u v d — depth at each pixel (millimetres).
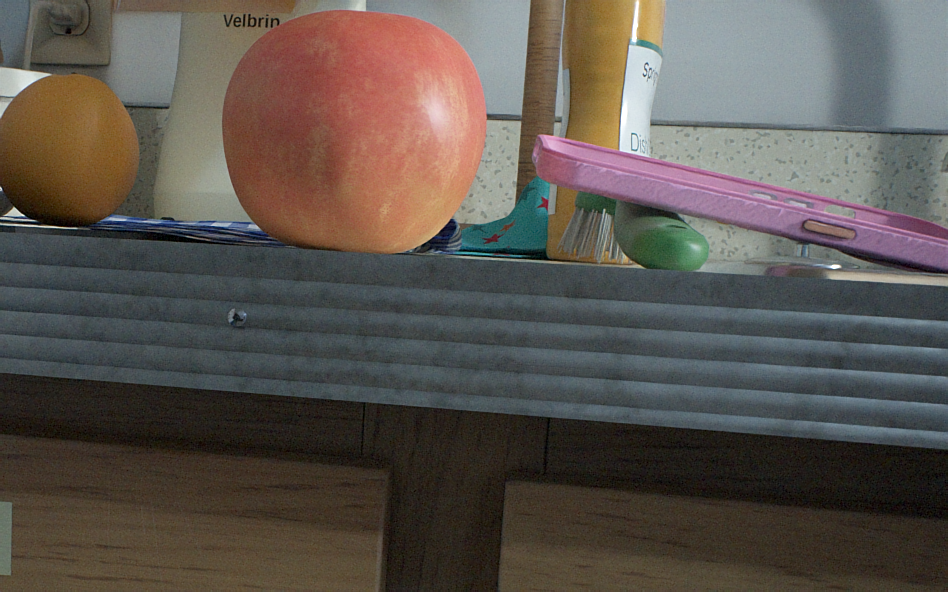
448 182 385
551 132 833
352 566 389
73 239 366
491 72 955
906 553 354
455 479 398
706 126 908
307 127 370
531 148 832
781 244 904
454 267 344
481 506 397
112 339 368
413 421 399
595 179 424
